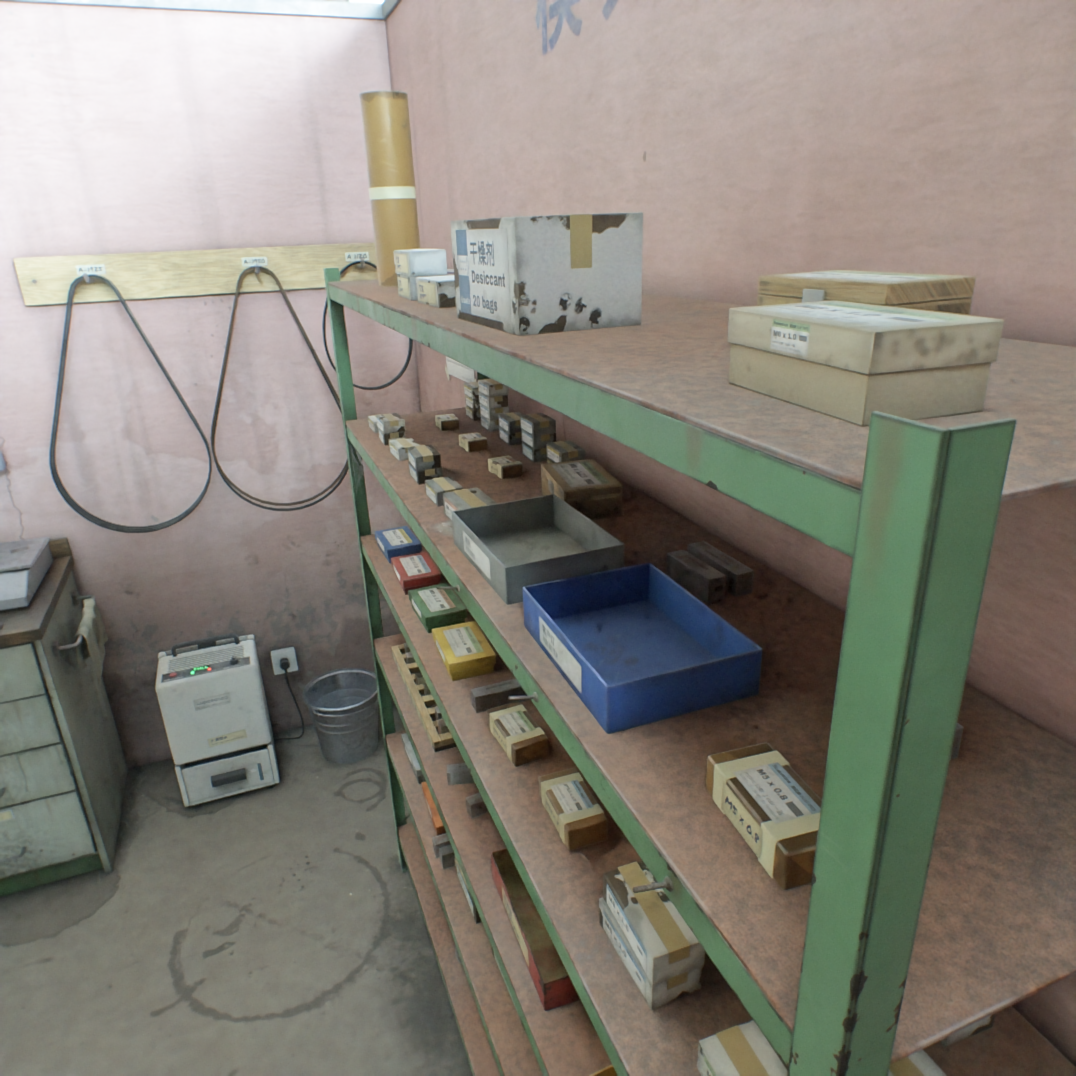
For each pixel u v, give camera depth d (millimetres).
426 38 2014
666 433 455
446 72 1908
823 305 490
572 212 1383
